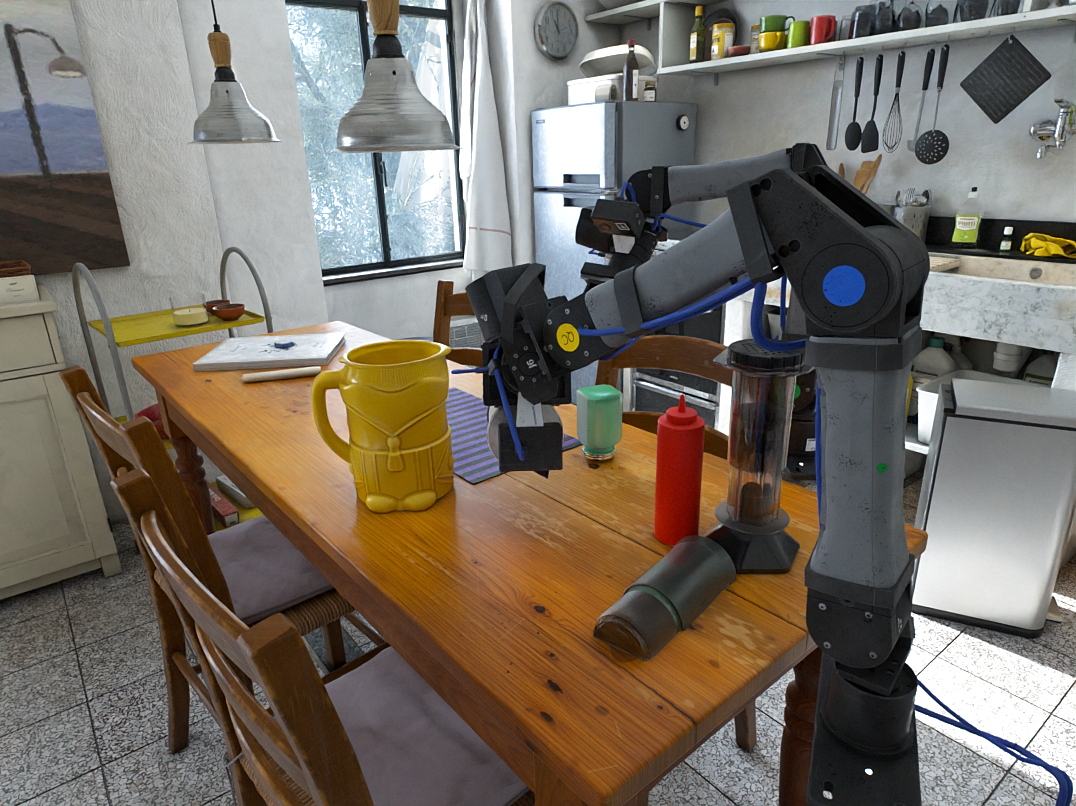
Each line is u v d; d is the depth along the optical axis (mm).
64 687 1761
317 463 1122
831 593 519
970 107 2363
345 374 941
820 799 505
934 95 2440
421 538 890
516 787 864
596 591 770
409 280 3487
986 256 2302
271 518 1222
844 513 501
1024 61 2107
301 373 1565
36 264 2191
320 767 582
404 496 958
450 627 719
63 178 2177
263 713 696
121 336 1974
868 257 427
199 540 1072
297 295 2825
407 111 1073
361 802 623
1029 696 1630
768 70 2908
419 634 728
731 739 1539
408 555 853
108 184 2253
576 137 2997
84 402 1120
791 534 871
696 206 3366
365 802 627
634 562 822
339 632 1787
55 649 1902
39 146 2120
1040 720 1561
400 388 906
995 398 1744
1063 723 1552
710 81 3142
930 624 1884
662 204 1034
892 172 2612
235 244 2630
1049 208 2256
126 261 2339
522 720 599
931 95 2448
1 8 1989
